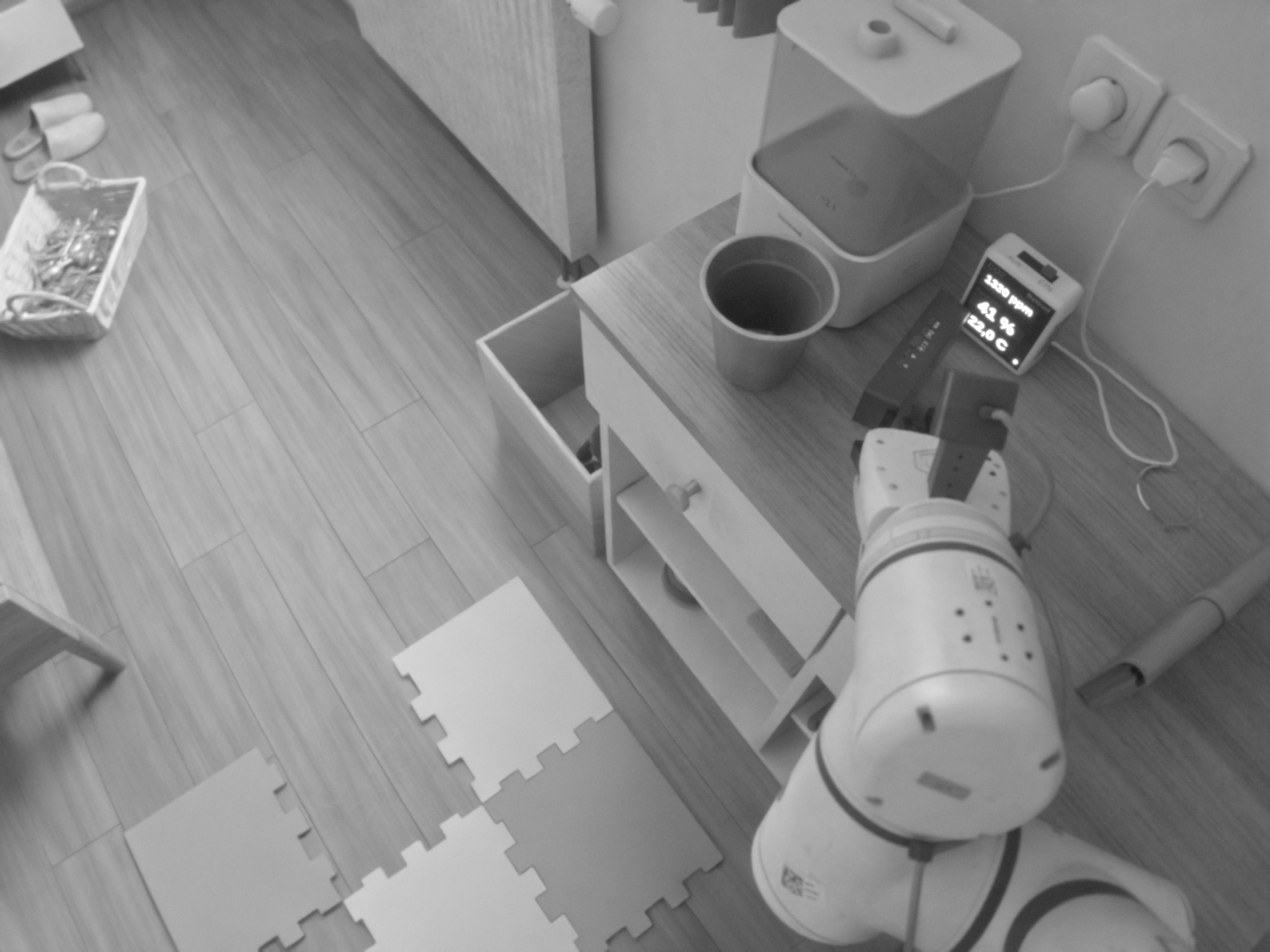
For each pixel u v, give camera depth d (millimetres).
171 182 2040
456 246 1938
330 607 1547
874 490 563
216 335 1824
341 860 1350
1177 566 734
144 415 1730
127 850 1345
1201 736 665
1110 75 676
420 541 1609
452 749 1426
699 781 1416
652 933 1307
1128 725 670
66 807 1372
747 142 1175
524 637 1516
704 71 1165
